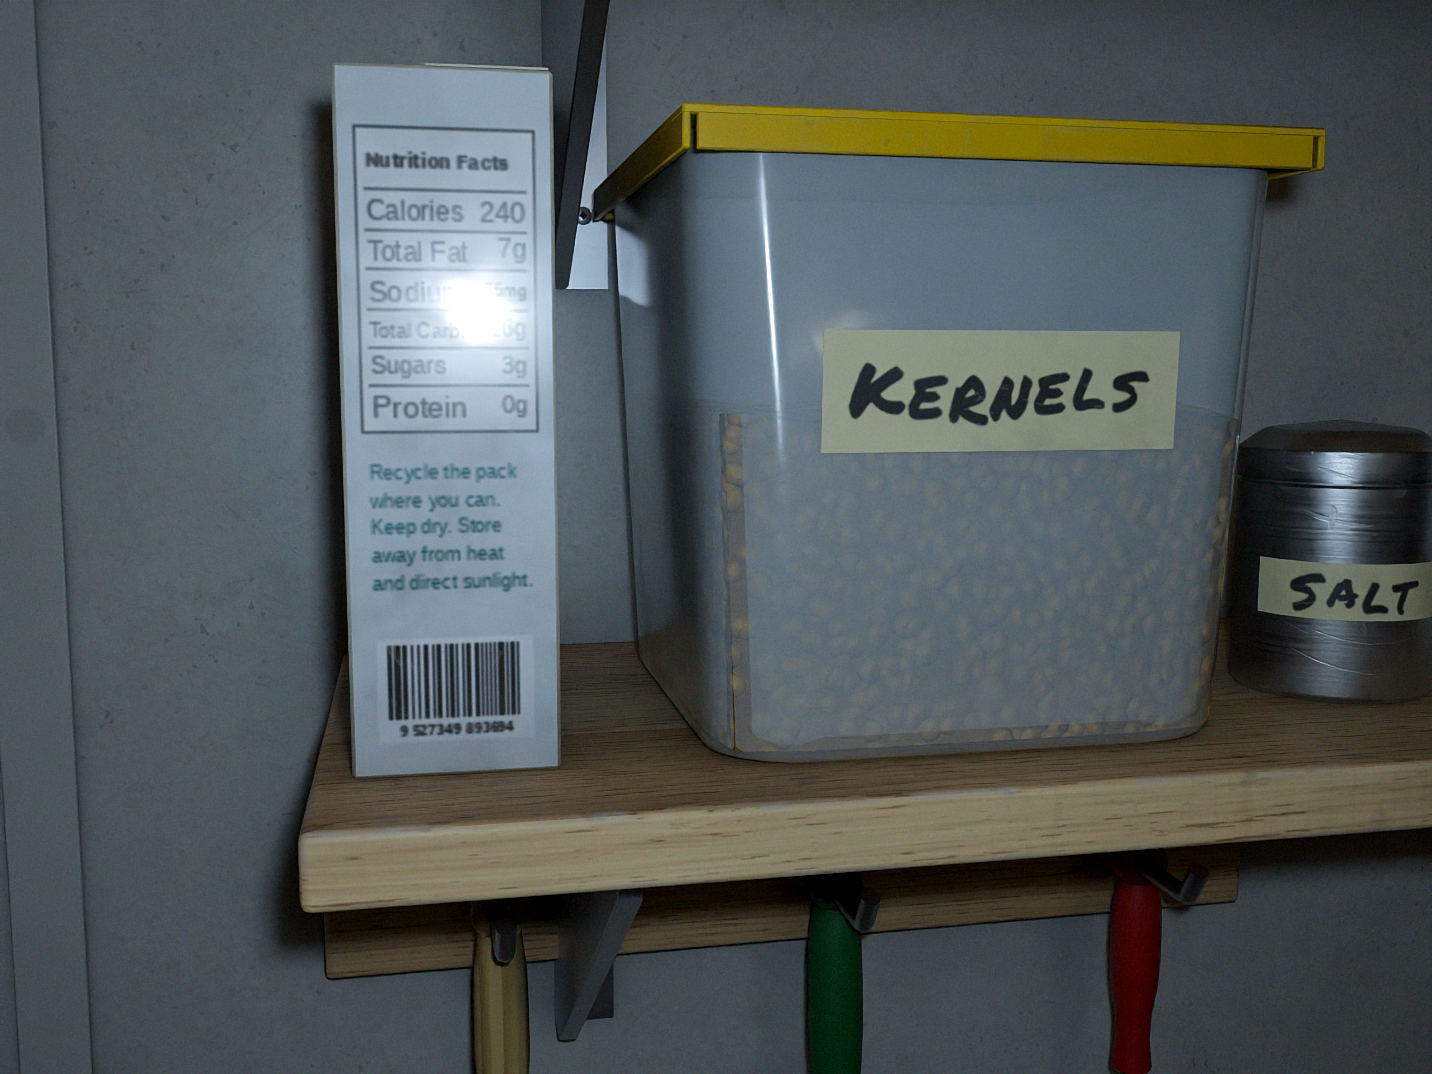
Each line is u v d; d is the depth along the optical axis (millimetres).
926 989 667
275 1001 603
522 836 371
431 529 402
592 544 609
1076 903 654
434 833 367
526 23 578
